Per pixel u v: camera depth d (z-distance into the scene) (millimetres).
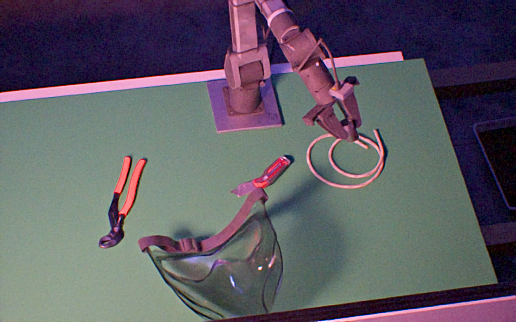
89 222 3362
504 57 4794
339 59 3698
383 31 4824
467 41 4824
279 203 3428
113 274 3286
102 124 3526
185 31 4769
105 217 3373
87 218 3368
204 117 3559
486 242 4286
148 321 3222
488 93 4698
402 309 2593
